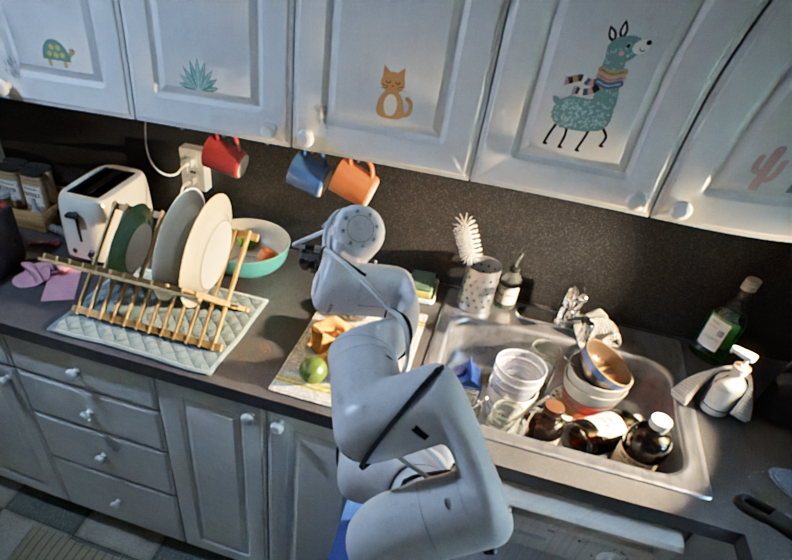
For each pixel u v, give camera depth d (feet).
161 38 3.739
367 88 3.535
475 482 1.780
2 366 5.135
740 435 4.120
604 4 2.896
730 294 4.601
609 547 3.868
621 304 4.972
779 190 3.180
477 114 3.427
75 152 5.821
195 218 4.136
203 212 3.841
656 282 4.745
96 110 4.257
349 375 2.024
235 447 4.748
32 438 5.786
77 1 3.762
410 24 3.230
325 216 5.364
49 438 5.667
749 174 3.162
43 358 4.820
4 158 5.911
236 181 5.437
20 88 4.331
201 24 3.600
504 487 3.901
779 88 2.944
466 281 4.923
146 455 5.272
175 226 3.949
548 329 4.942
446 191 4.844
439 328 4.857
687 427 4.142
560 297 5.120
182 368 4.296
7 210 4.876
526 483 3.813
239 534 5.653
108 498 6.076
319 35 3.424
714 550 3.781
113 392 4.801
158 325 4.669
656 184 3.340
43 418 5.456
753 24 2.857
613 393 4.401
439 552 1.836
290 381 4.258
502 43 3.156
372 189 4.298
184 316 4.780
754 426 4.199
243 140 5.147
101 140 5.629
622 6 2.882
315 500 4.854
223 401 4.405
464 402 1.854
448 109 3.474
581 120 3.256
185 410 4.669
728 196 3.268
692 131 3.125
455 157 3.629
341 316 4.906
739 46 2.892
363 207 2.536
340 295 2.510
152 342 4.492
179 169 5.556
